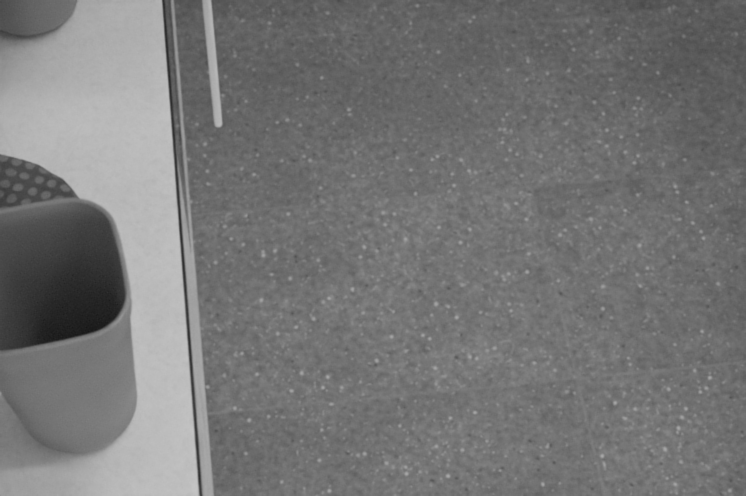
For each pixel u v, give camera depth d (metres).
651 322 1.646
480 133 1.791
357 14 1.895
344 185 1.743
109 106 0.630
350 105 1.811
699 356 1.623
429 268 1.680
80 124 0.624
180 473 0.535
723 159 1.777
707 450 1.560
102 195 0.604
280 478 1.531
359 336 1.628
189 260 1.299
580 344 1.629
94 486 0.532
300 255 1.687
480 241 1.703
